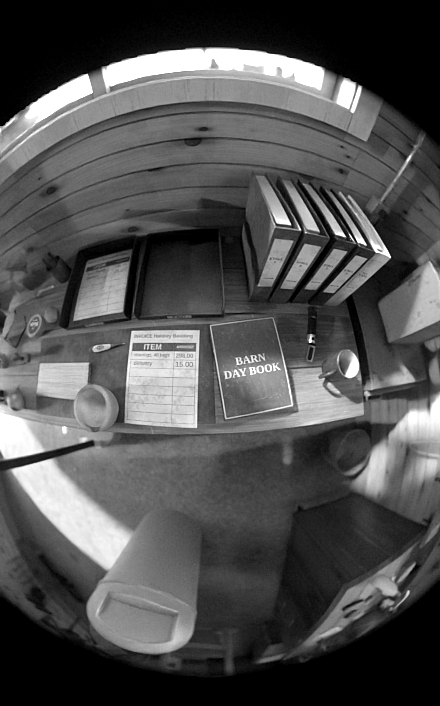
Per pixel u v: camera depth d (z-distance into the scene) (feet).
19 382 1.714
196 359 1.769
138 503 3.607
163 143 0.855
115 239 1.963
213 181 1.328
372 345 1.841
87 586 2.577
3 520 2.384
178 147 0.919
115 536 3.344
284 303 1.881
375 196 1.056
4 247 1.296
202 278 1.926
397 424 2.539
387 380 1.754
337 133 0.519
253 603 2.682
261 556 3.253
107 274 1.952
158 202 1.535
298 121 0.540
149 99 0.345
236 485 3.732
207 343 1.800
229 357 1.694
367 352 1.823
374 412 3.288
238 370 1.671
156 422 1.656
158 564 1.762
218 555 3.291
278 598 2.357
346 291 1.566
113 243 1.927
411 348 1.841
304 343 1.804
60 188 0.979
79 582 2.587
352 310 2.018
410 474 1.862
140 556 1.867
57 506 3.421
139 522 3.488
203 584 3.000
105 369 1.751
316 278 1.425
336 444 3.270
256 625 2.157
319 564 1.697
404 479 1.972
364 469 3.283
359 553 1.329
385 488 2.410
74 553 3.022
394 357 1.812
